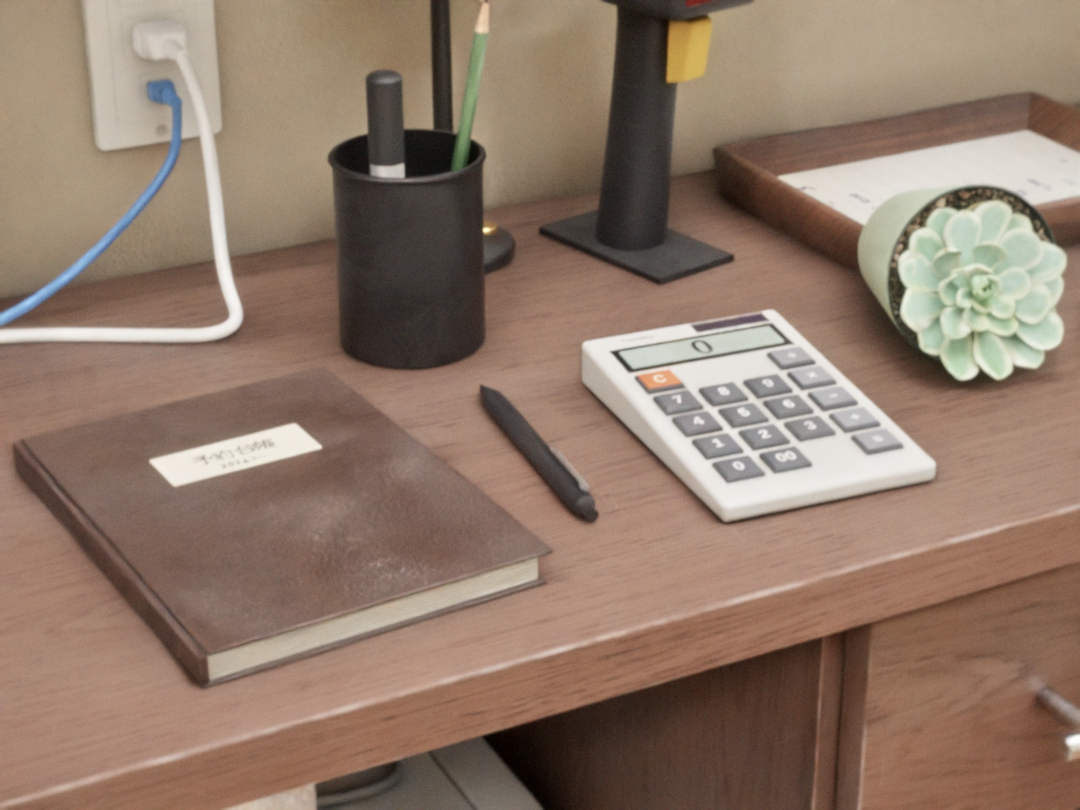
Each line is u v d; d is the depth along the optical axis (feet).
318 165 4.041
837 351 3.588
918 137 4.421
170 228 3.954
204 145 3.626
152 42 3.687
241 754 2.598
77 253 3.890
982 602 3.143
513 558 2.870
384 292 3.478
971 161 4.361
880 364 3.540
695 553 2.982
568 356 3.577
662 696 3.634
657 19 3.737
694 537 3.022
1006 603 3.167
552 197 4.302
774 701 3.289
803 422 3.215
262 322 3.712
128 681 2.701
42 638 2.793
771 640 2.925
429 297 3.482
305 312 3.750
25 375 3.523
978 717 3.236
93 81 3.760
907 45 4.558
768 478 3.095
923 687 3.156
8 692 2.680
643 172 3.888
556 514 3.085
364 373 3.522
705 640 2.870
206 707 2.647
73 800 2.514
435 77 3.831
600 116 4.281
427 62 4.062
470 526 2.950
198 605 2.767
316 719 2.630
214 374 3.522
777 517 3.073
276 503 3.013
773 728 3.309
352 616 2.771
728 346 3.431
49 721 2.622
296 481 3.073
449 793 4.050
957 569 3.036
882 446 3.161
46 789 2.497
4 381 3.503
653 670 2.848
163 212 3.936
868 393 3.441
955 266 3.460
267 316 3.736
